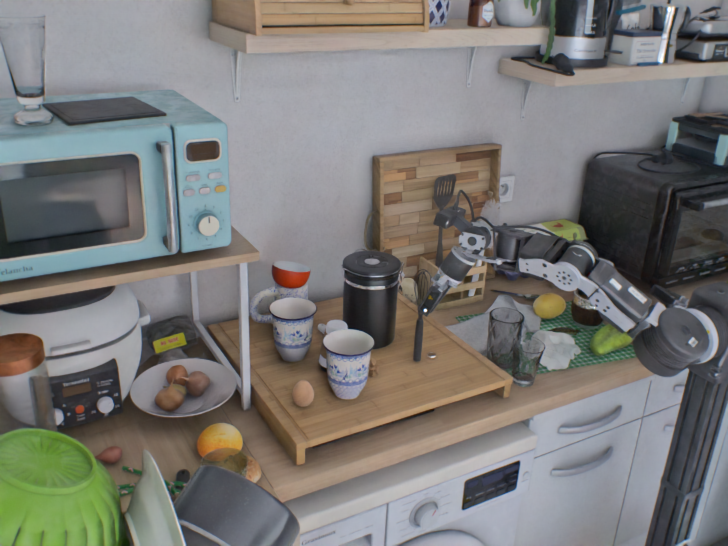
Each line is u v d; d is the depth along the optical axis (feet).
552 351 5.765
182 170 4.182
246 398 4.961
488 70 6.541
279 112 5.696
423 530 5.012
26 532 2.403
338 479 4.531
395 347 5.533
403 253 6.684
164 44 5.085
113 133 3.920
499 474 5.194
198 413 4.689
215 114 5.449
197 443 4.536
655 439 6.344
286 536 2.902
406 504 4.822
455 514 5.124
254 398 4.996
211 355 5.645
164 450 4.578
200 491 2.871
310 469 4.468
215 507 2.802
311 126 5.877
